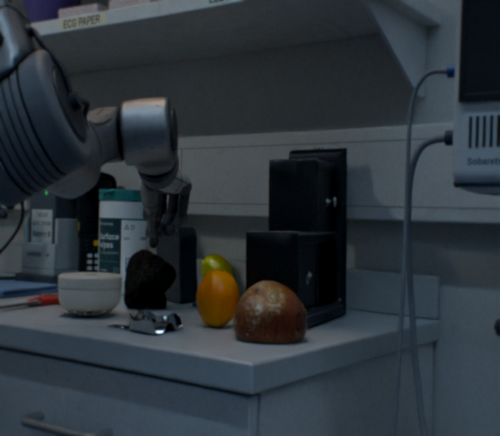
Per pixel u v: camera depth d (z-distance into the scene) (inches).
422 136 49.98
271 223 49.18
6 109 28.33
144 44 60.13
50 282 64.66
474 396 50.27
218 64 63.50
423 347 50.37
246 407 34.22
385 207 51.49
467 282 50.58
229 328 43.61
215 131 63.62
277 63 59.90
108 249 59.88
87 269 64.63
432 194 49.52
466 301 50.61
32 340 42.53
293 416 37.09
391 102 53.97
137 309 51.16
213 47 60.18
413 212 50.29
